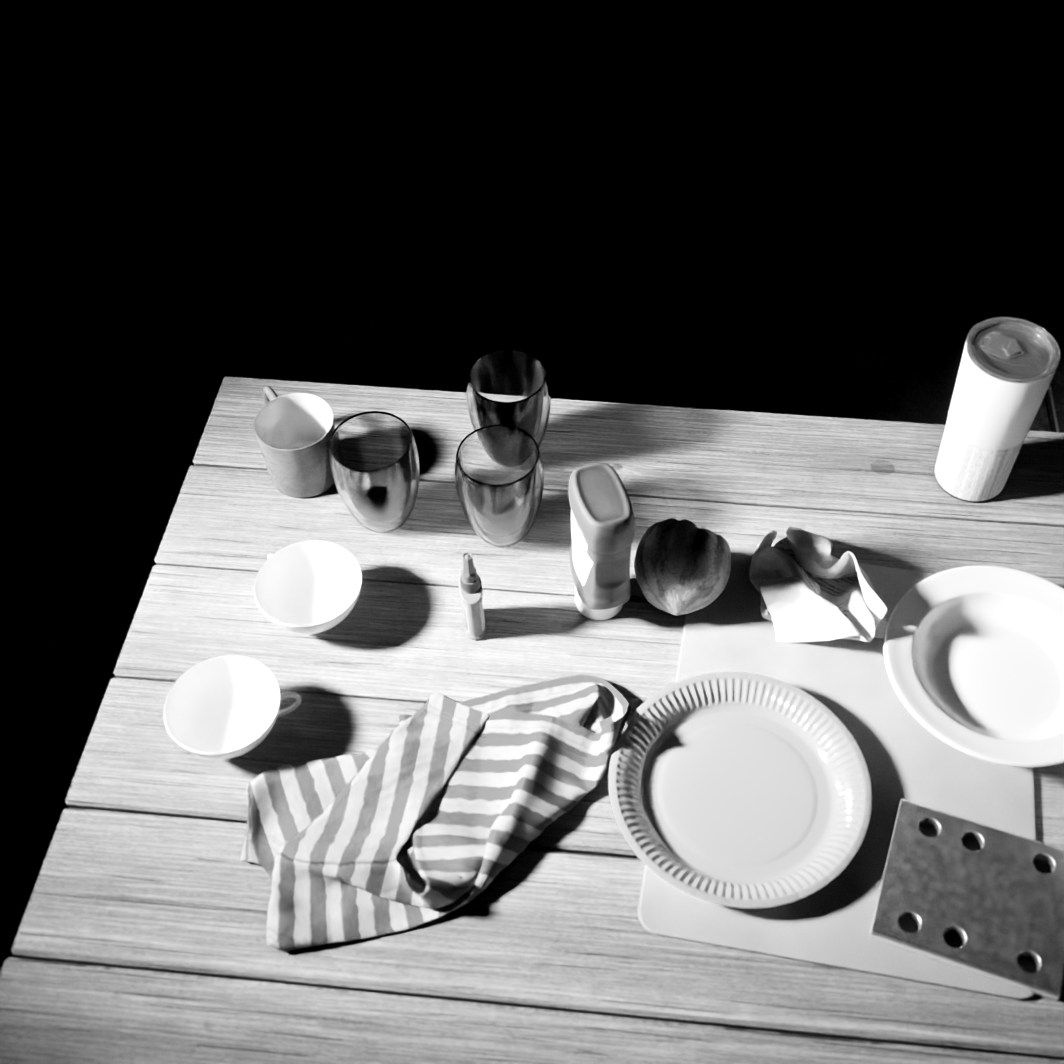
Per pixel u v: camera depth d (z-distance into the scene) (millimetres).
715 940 1096
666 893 1122
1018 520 1385
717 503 1400
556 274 2822
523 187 3013
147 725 1233
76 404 2587
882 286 2794
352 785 1176
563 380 2620
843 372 2633
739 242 2885
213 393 2603
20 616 2267
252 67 3331
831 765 1192
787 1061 1038
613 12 3487
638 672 1267
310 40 3409
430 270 2832
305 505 1401
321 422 1418
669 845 1149
